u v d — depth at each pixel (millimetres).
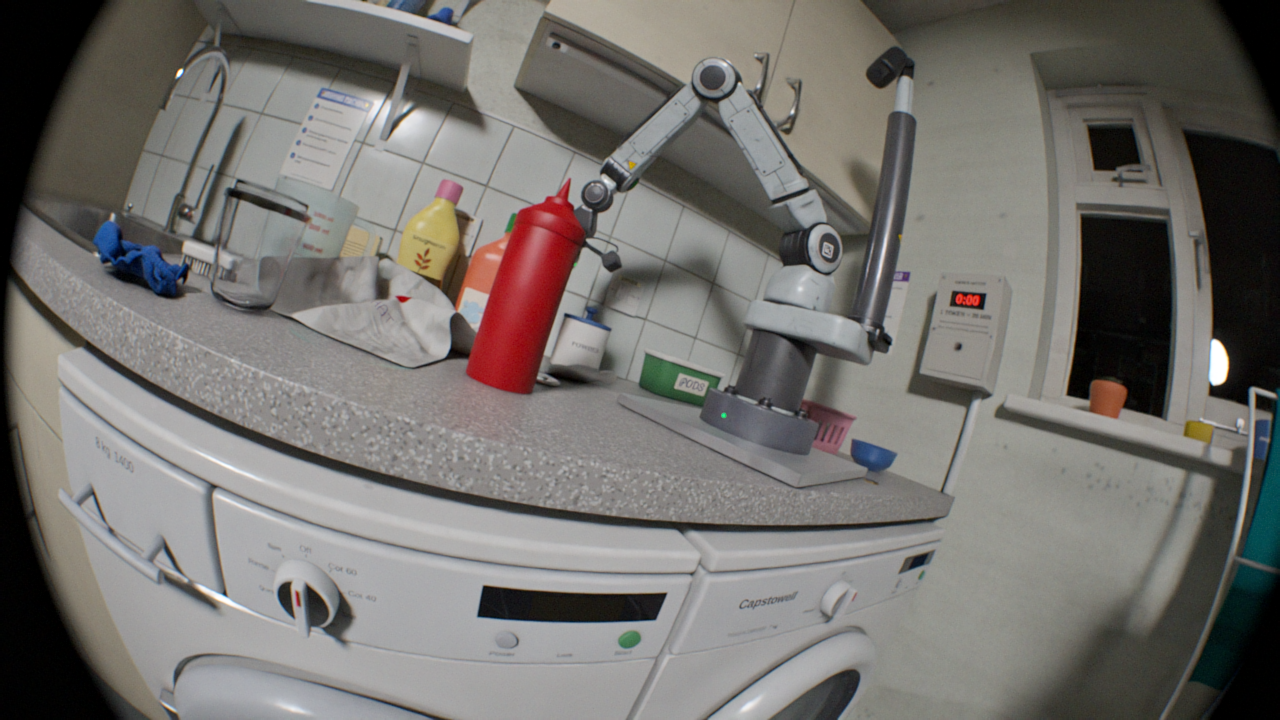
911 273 868
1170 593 174
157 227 341
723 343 1128
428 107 693
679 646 322
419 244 645
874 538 473
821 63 780
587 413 441
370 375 264
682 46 620
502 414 313
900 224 530
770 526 431
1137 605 230
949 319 691
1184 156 280
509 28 733
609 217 928
